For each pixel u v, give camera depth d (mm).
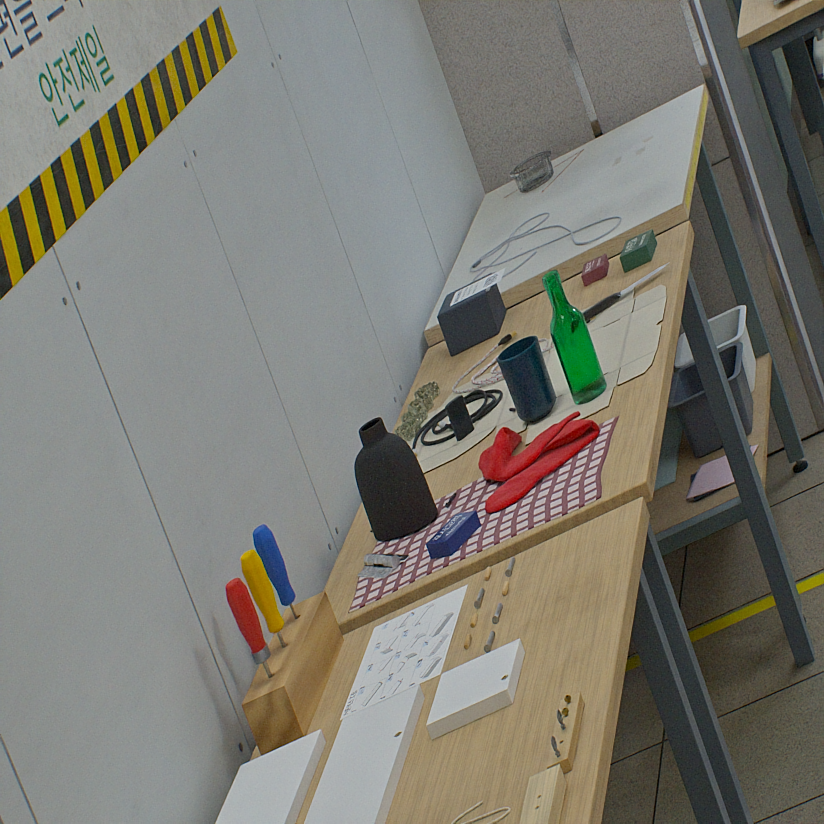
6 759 2605
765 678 4670
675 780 4482
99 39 3492
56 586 2844
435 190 5175
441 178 5258
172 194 3603
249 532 3510
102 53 3487
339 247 4362
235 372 3646
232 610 3161
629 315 4125
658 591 3442
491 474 3677
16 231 3021
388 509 3674
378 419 3685
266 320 3854
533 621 3112
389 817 2798
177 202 3614
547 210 5060
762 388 5263
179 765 3037
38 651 2751
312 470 3862
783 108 5833
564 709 2763
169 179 3609
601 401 3777
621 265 4455
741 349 5134
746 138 5748
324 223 4314
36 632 2760
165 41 3767
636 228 4569
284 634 3316
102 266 3260
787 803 4192
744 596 5066
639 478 3388
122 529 3075
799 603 4782
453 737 2910
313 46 4575
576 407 3815
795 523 5275
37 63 3242
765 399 5190
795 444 5509
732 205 5563
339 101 4641
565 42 5509
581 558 3225
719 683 4754
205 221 3710
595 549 3229
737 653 4835
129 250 3372
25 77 3189
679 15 5461
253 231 3918
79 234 3215
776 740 4420
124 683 2949
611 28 5489
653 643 3301
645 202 4692
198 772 3087
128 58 3585
